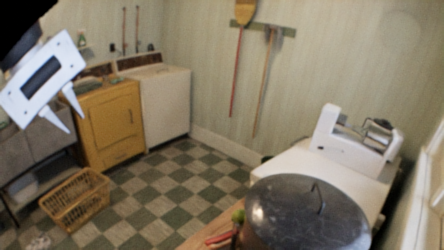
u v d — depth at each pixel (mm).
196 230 1996
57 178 1877
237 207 952
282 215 572
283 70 1819
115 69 1966
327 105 1193
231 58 1991
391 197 1972
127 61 2015
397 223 1069
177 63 2356
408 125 1523
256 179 1140
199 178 2441
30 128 1293
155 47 2258
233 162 2726
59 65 199
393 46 1203
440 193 710
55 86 225
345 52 1440
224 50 1964
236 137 2607
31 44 121
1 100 148
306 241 538
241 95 2221
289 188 638
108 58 1889
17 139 1230
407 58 1204
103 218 1909
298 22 1448
